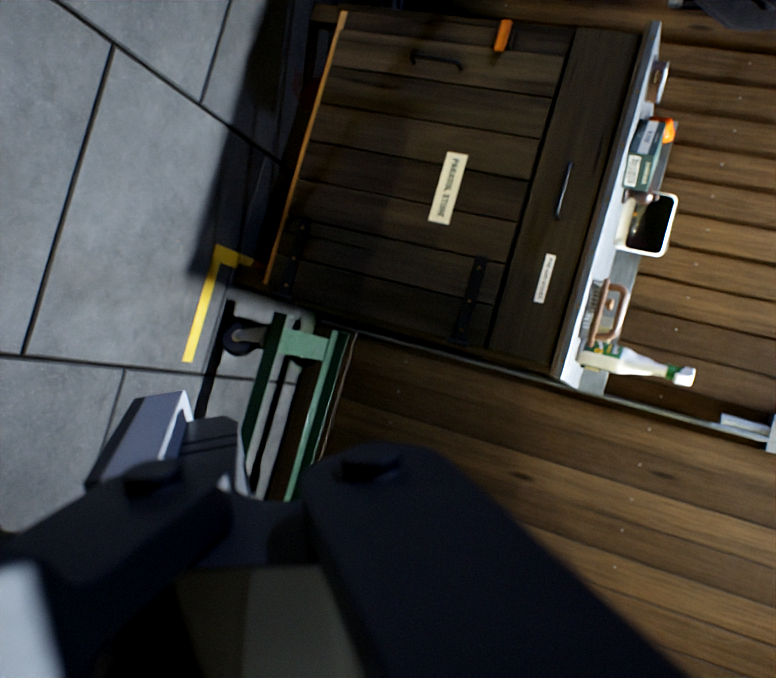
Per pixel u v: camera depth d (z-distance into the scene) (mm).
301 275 1844
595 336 1694
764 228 2086
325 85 1883
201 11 1549
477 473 2255
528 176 1697
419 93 1802
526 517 2196
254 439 2273
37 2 1180
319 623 57
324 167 1858
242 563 58
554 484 2180
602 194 1627
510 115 1726
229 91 1707
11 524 1417
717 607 2014
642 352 2142
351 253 1810
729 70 2158
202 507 59
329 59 1912
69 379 1463
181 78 1544
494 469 2238
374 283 1782
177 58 1517
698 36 2196
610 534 2117
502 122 1730
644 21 2246
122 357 1595
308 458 2297
